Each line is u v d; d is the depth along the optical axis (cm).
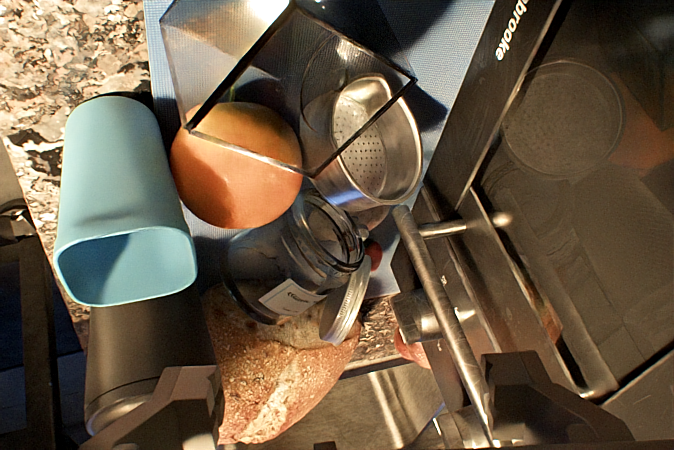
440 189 44.8
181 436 16.7
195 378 17.0
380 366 82.9
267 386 52.2
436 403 110.5
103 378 38.9
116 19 31.4
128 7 31.1
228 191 33.4
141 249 35.4
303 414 58.2
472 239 41.6
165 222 29.7
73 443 145.7
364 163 40.5
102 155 31.7
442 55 40.1
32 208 40.4
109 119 33.4
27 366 140.7
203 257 50.1
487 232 39.7
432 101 43.4
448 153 42.9
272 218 36.1
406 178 40.0
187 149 33.8
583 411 14.9
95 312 42.5
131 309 41.2
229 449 119.1
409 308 47.8
